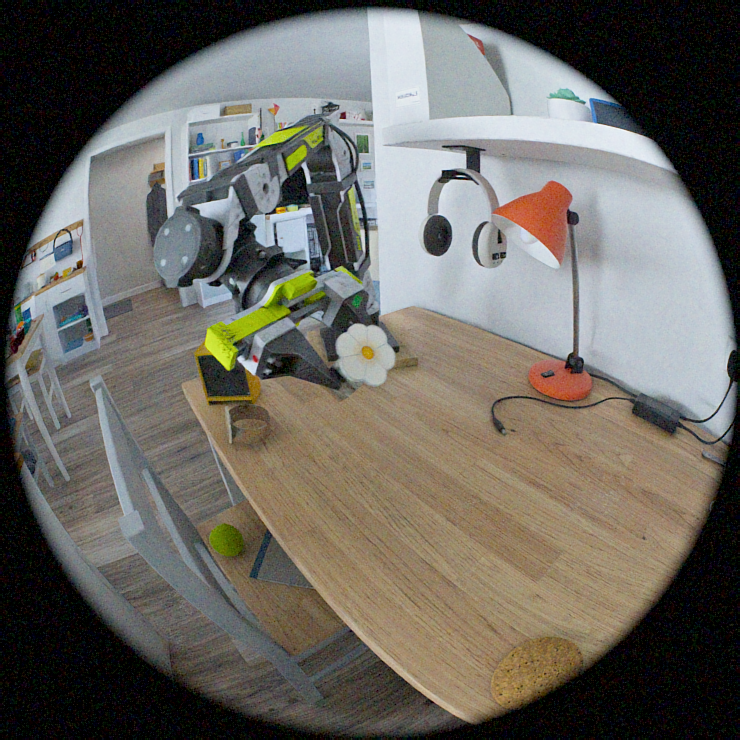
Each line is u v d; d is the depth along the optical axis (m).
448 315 0.998
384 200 1.031
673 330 0.518
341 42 1.771
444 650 0.266
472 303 0.918
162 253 0.287
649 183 0.445
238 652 0.808
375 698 0.692
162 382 2.262
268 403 0.645
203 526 0.738
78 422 1.837
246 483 0.474
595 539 0.351
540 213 0.457
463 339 0.848
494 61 0.558
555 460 0.482
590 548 0.342
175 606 0.921
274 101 3.333
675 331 0.515
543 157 0.575
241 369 0.614
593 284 0.641
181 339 2.901
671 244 0.462
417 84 0.488
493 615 0.294
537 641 0.250
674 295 0.495
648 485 0.405
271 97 3.238
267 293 0.321
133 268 4.430
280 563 0.658
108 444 0.369
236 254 0.333
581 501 0.408
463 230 0.857
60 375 2.446
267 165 0.336
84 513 1.209
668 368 0.548
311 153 0.423
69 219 2.437
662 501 0.371
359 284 0.389
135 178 3.877
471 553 0.366
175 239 0.281
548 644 0.243
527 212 0.460
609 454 0.477
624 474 0.435
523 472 0.469
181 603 0.938
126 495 0.300
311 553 0.377
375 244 1.226
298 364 0.308
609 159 0.369
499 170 0.710
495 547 0.369
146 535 0.257
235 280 0.330
